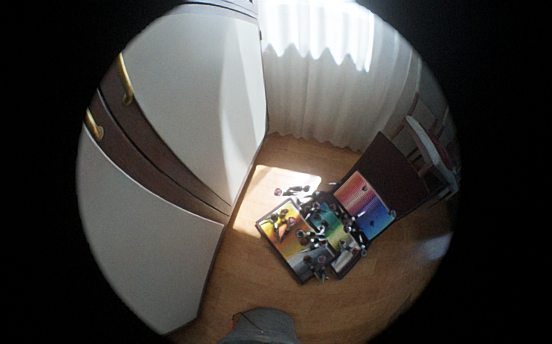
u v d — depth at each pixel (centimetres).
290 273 37.9
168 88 9.0
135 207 8.1
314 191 57.7
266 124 57.3
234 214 54.3
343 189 49.0
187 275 17.3
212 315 23.0
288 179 62.6
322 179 60.9
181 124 14.2
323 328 15.4
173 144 13.9
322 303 26.5
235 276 38.0
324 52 27.0
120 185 5.7
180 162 16.5
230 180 35.3
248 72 26.6
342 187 49.8
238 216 53.7
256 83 33.9
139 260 6.4
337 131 60.8
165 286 9.4
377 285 22.4
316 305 26.5
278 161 69.6
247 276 38.1
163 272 10.6
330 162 66.7
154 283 7.2
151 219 10.8
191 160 18.7
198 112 16.8
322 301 27.2
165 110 10.4
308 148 73.8
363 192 42.4
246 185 62.5
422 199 16.4
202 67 12.5
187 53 7.9
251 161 50.4
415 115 26.3
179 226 17.1
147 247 9.0
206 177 24.0
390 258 28.8
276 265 40.5
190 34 5.2
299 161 68.5
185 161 17.3
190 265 19.1
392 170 29.9
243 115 33.1
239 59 20.1
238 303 29.7
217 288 33.7
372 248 36.4
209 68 14.0
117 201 5.1
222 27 8.6
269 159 70.9
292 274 37.6
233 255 43.6
